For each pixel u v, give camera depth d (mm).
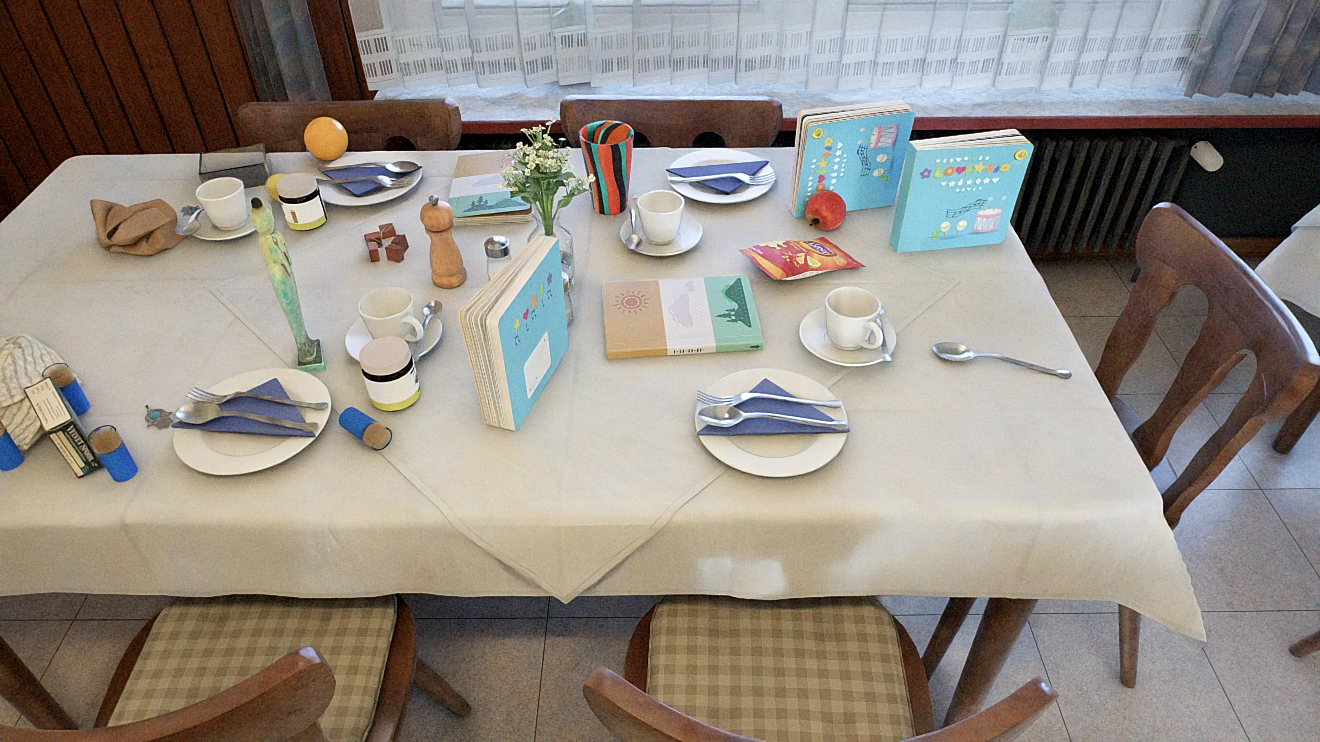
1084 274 2728
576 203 1623
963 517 1081
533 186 1302
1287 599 1848
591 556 1106
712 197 1599
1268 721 1650
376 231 1558
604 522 1080
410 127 1847
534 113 2246
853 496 1097
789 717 1163
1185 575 1120
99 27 2298
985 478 1117
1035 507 1082
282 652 1240
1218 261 1399
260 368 1288
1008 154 1391
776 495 1100
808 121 1451
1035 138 2336
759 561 1128
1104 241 2560
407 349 1187
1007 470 1127
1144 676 1722
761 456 1128
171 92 2417
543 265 1160
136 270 1478
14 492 1113
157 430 1194
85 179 1712
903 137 1504
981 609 1839
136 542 1108
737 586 1161
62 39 2318
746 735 1148
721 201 1585
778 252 1411
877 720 1162
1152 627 1803
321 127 1697
